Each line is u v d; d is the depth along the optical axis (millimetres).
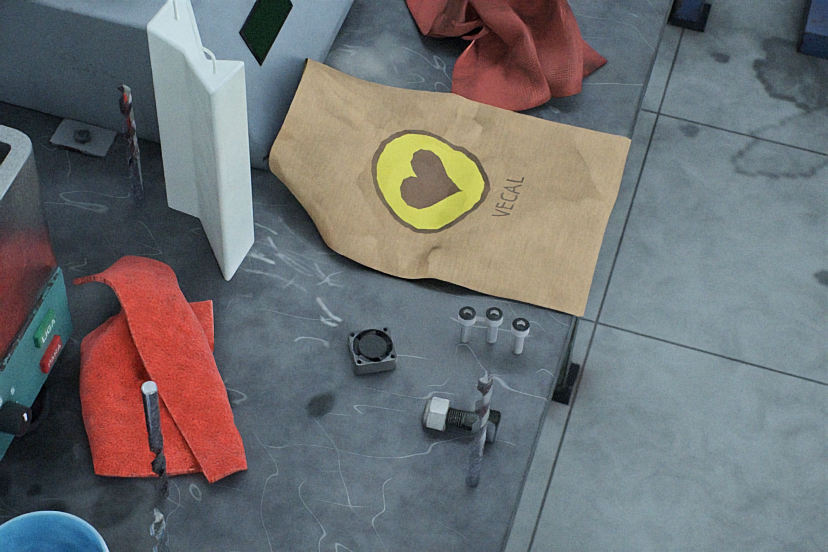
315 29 1351
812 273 2411
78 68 1265
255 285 1220
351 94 1294
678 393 2264
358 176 1253
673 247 2432
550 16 1349
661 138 2574
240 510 1098
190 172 1218
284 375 1170
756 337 2332
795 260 2426
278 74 1299
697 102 2629
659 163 2540
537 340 1198
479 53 1381
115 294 1210
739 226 2464
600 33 1411
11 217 1007
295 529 1091
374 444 1136
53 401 1147
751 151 2564
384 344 1174
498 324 1172
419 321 1205
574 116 1346
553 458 2189
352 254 1230
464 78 1358
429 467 1125
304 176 1241
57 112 1316
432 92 1338
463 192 1282
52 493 1101
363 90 1307
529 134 1317
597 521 2130
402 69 1373
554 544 2106
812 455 2208
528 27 1369
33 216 1040
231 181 1150
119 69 1251
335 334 1195
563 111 1349
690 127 2592
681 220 2467
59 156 1295
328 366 1176
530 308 1217
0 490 1101
